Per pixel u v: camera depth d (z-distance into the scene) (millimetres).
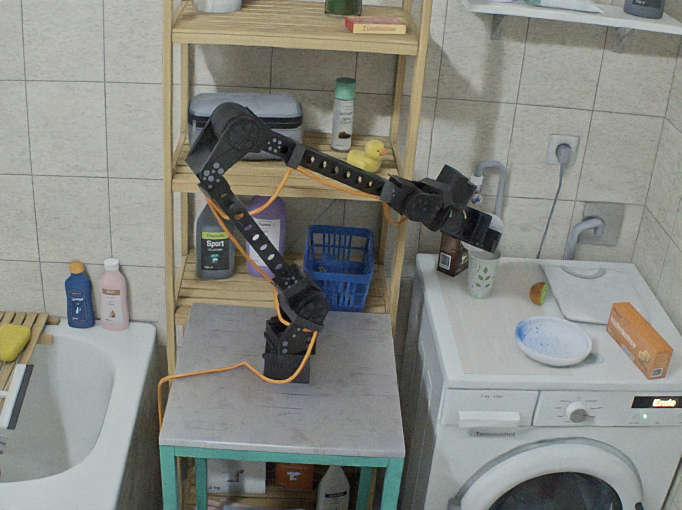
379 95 2089
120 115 2079
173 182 1806
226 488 2450
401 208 1645
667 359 1794
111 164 2139
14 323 2250
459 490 1938
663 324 2020
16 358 2116
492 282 2049
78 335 2273
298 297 1640
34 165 2128
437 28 2015
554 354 1856
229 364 1732
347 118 1969
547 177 2212
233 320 1874
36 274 2277
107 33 1979
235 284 2097
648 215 2238
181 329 2380
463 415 1803
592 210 2251
